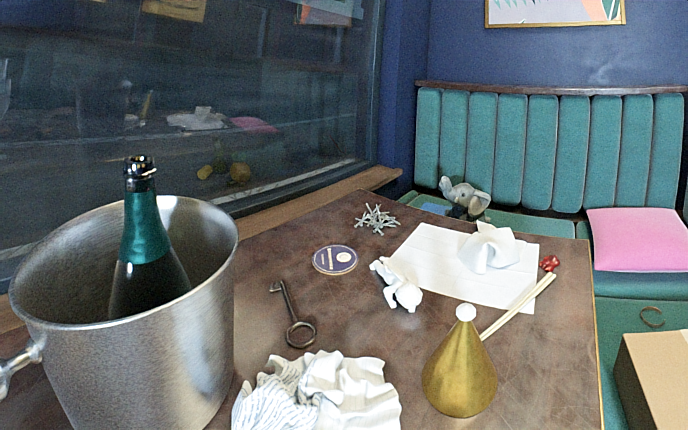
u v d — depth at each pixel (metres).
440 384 0.152
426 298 0.315
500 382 0.164
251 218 0.561
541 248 0.450
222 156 0.575
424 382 0.162
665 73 1.023
